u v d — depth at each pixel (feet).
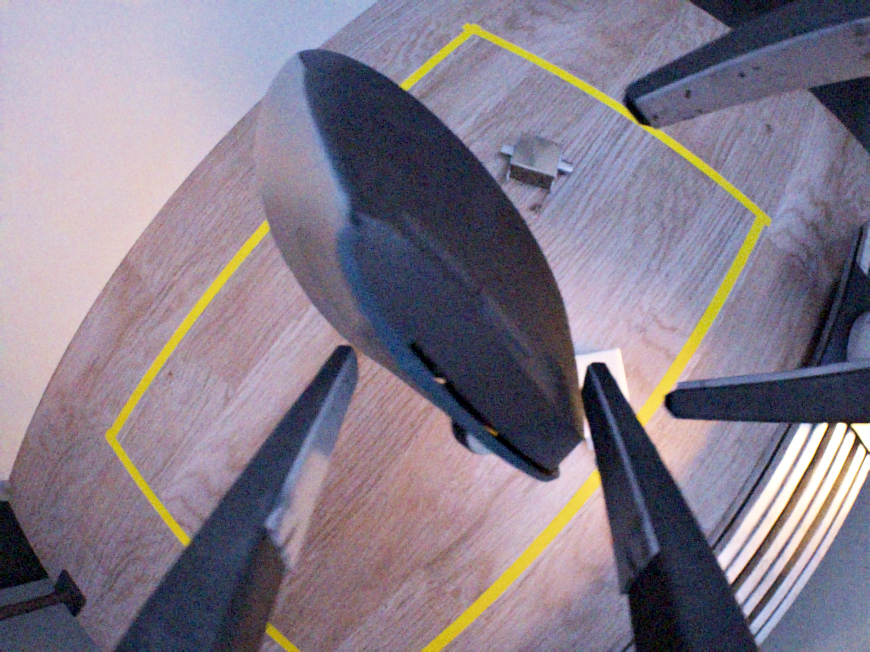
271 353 1.459
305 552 1.312
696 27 1.582
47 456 1.487
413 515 1.307
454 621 1.220
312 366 1.435
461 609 1.228
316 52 0.281
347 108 0.248
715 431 1.251
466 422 0.190
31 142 0.908
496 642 1.190
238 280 1.529
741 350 1.291
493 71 1.603
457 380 0.181
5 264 1.058
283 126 0.236
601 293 1.384
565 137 1.510
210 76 1.394
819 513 1.047
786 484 1.061
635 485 0.201
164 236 1.613
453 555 1.269
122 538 1.377
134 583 1.333
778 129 1.436
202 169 1.658
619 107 1.516
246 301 1.508
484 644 1.193
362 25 1.736
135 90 1.158
